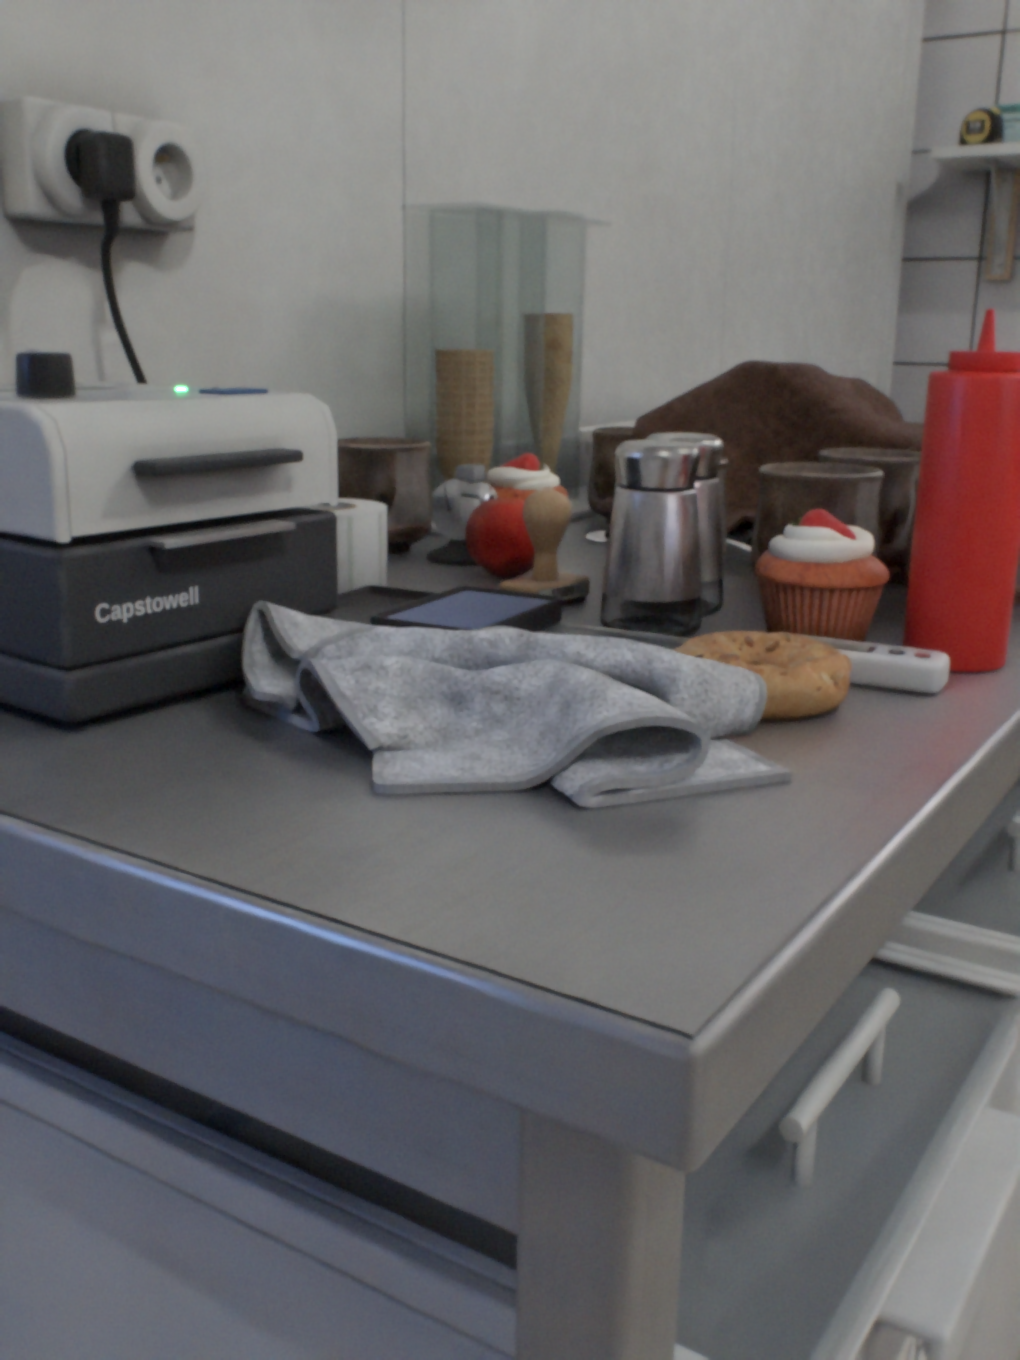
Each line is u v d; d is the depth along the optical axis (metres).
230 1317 0.616
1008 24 2.406
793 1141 0.568
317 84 1.107
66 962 0.511
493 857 0.451
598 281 1.550
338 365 1.184
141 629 0.592
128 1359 0.675
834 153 2.122
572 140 1.455
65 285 0.926
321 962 0.402
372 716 0.549
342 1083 0.439
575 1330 0.397
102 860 0.452
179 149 0.940
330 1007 0.404
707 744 0.517
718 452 0.816
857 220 2.260
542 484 1.048
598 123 1.496
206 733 0.582
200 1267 0.620
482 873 0.438
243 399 0.637
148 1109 0.626
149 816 0.483
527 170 1.390
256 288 1.083
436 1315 0.524
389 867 0.441
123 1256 0.654
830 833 0.477
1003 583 0.697
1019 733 0.633
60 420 0.547
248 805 0.496
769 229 1.949
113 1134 0.619
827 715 0.625
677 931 0.398
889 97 2.301
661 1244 0.399
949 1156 0.636
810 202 2.068
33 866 0.474
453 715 0.558
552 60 1.398
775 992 0.376
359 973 0.394
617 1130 0.353
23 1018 0.736
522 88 1.359
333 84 1.123
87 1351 0.696
